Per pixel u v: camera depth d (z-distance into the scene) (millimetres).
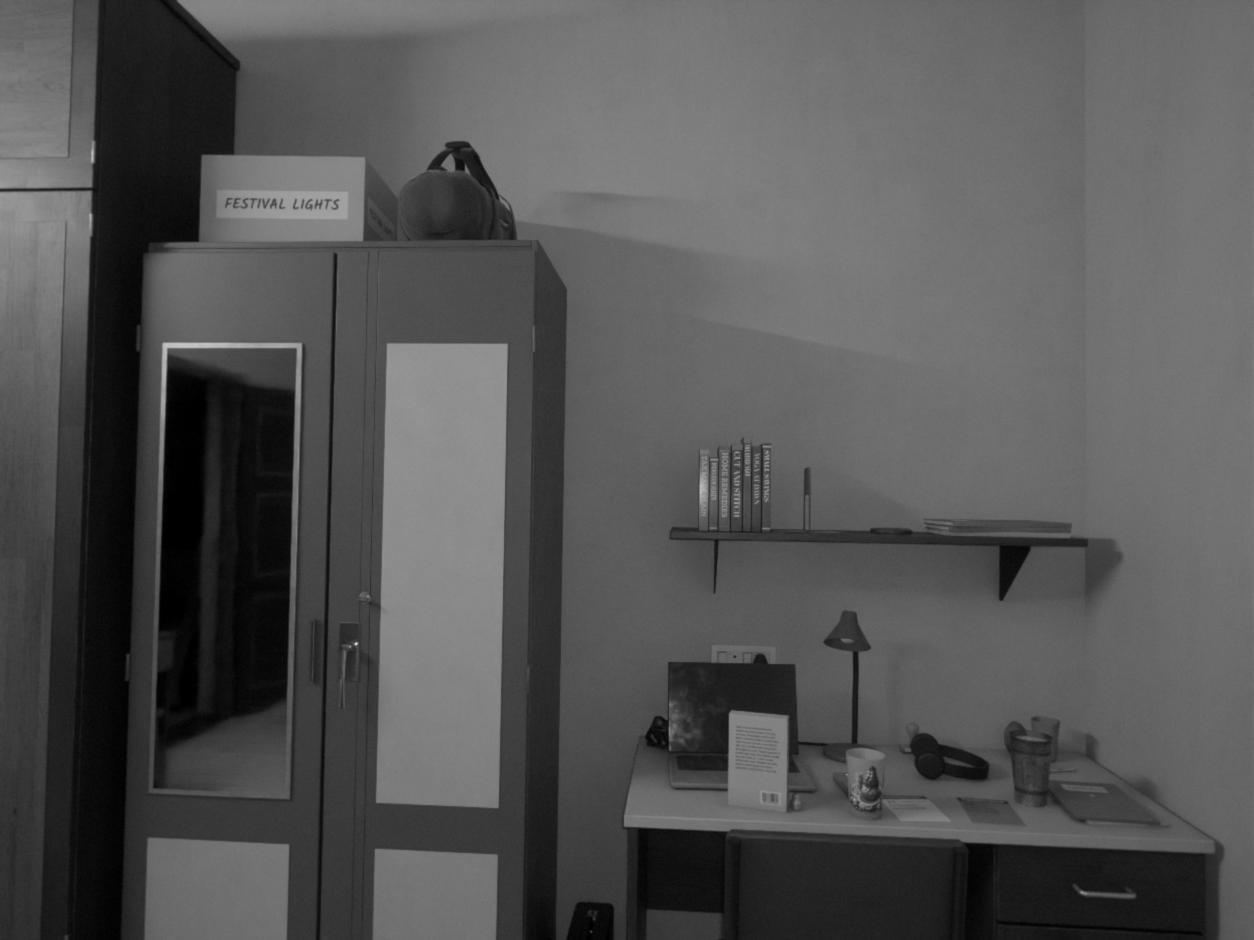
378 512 1915
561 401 2315
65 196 1903
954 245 2331
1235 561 1657
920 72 2353
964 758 2126
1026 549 2114
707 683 2180
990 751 2244
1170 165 1899
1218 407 1716
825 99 2371
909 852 1412
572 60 2430
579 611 2378
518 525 1889
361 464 1921
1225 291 1699
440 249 1946
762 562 2344
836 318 2350
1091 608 2241
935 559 2309
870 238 2349
